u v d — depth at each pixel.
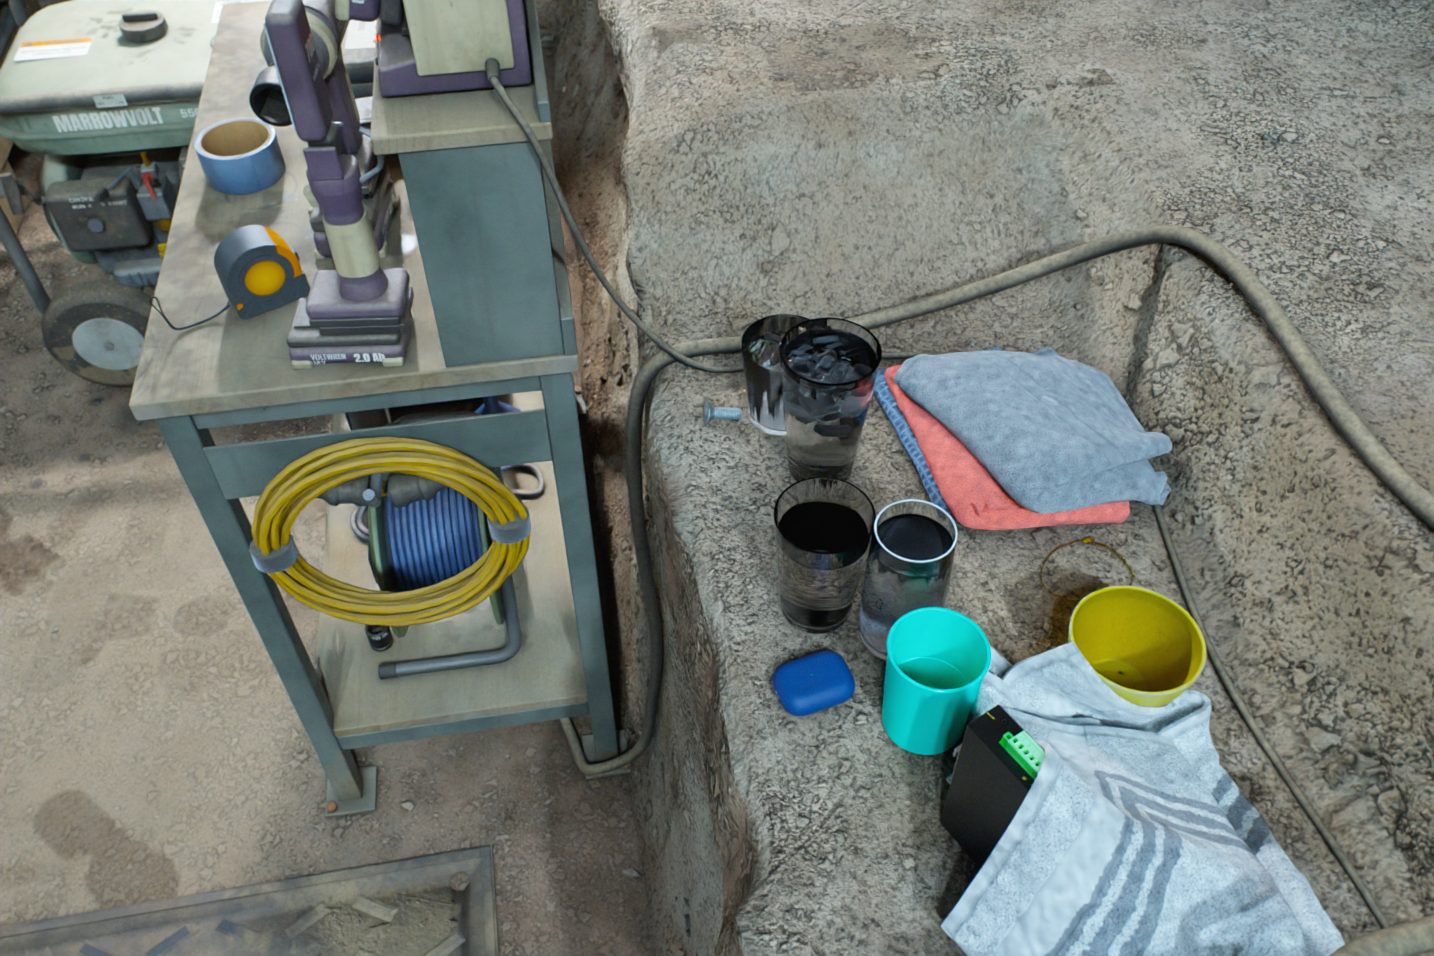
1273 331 1.035
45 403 2.458
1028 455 1.038
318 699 1.647
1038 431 1.060
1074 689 0.917
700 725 1.193
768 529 1.093
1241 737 0.947
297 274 1.294
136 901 1.751
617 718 1.953
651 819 1.767
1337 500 0.937
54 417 2.430
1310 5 1.429
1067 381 1.123
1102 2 1.458
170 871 1.782
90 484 2.306
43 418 2.428
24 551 2.196
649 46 1.390
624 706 1.944
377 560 1.595
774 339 1.154
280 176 1.473
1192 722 0.921
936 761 0.934
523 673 1.772
